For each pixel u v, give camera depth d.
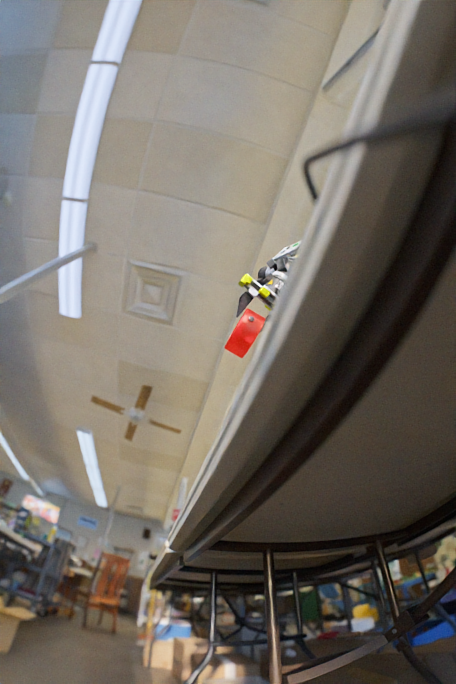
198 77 1.290
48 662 0.540
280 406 0.208
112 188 1.768
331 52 1.049
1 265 2.058
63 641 0.889
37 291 2.262
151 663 0.855
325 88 1.190
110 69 1.134
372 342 0.141
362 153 0.107
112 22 0.891
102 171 1.679
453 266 0.153
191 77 1.288
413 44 0.062
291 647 0.945
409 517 0.531
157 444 3.652
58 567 1.938
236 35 1.076
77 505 5.567
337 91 1.109
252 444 0.238
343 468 0.307
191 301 2.363
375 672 0.279
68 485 4.966
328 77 1.140
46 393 3.112
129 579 4.428
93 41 1.005
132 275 2.199
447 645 0.281
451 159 0.086
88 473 4.314
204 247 2.083
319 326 0.165
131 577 4.491
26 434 3.799
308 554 0.611
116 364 2.790
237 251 2.103
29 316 2.427
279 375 0.189
